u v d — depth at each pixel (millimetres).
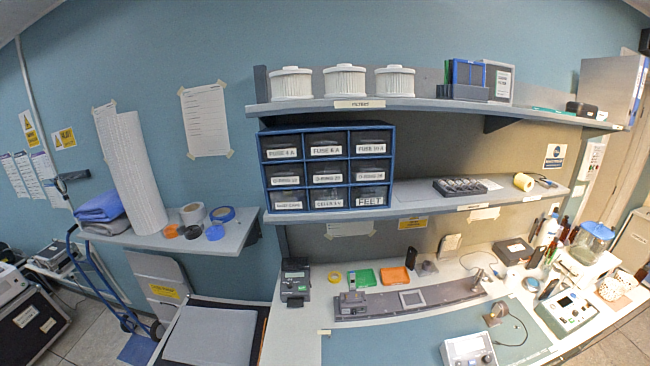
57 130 727
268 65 700
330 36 664
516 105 563
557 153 788
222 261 1054
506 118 610
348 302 691
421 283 822
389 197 602
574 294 492
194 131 784
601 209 1204
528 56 649
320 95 713
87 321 1145
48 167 813
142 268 1059
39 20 478
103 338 1056
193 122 769
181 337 754
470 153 796
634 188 949
